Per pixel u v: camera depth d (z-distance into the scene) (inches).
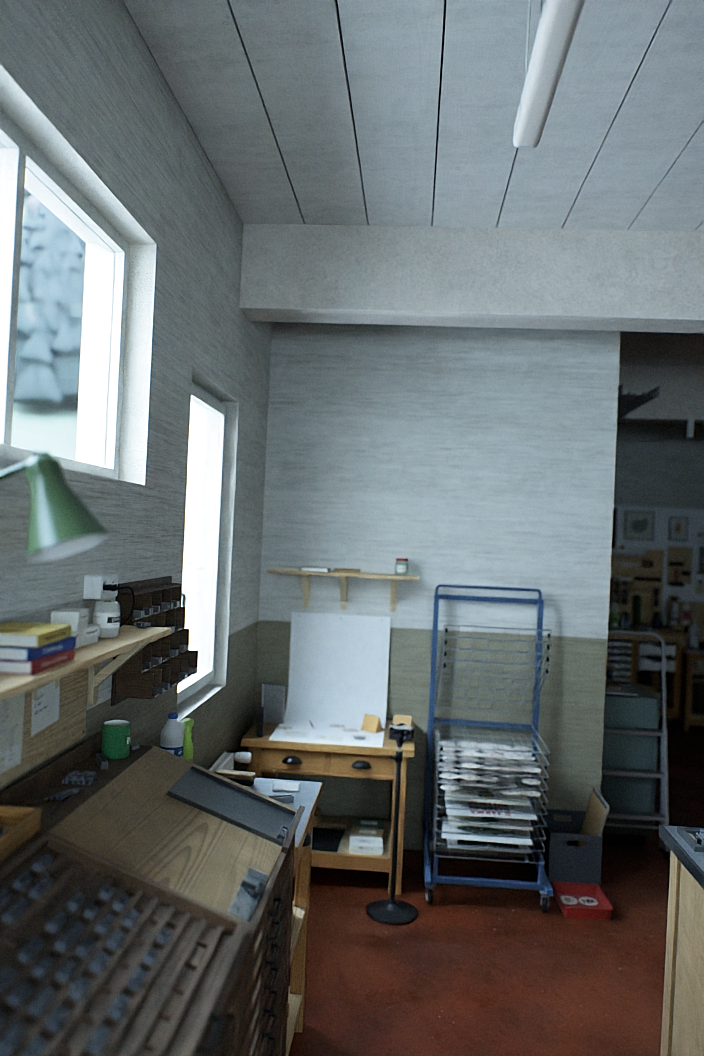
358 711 185.72
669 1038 102.28
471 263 152.27
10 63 67.23
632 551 347.43
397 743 154.69
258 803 89.74
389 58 99.50
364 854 164.87
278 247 154.99
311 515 189.70
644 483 355.45
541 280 151.29
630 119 110.98
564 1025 120.56
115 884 62.02
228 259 145.74
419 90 106.39
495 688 186.21
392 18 91.69
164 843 72.40
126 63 92.81
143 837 71.92
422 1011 122.72
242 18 92.76
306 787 115.70
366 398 189.02
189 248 121.31
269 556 190.33
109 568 94.98
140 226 100.28
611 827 196.48
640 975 135.69
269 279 155.05
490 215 146.36
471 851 186.24
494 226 151.41
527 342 186.43
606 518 184.74
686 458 354.23
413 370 188.28
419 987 129.34
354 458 189.09
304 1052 111.63
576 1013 123.82
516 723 184.27
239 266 154.66
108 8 86.87
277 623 190.04
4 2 65.76
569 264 150.94
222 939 61.02
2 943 50.24
